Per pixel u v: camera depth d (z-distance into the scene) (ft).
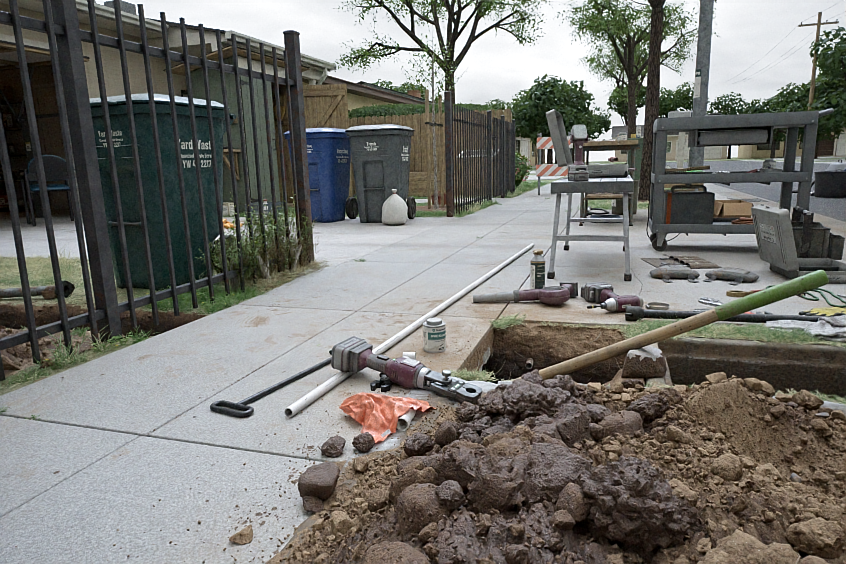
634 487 1.905
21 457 4.301
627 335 6.818
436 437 4.120
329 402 5.133
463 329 7.242
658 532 1.838
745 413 3.681
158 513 3.547
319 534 3.253
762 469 2.941
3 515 3.593
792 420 3.802
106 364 6.325
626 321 7.380
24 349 6.777
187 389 5.535
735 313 5.177
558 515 1.952
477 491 2.180
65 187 24.034
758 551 1.461
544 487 2.117
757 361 6.350
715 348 6.512
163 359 6.435
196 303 8.694
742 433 3.593
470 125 24.249
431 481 2.410
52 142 32.588
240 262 9.692
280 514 3.500
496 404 4.139
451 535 1.936
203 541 3.267
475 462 2.414
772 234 9.507
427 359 6.178
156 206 9.932
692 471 2.689
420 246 14.541
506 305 8.435
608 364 7.093
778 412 3.744
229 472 4.001
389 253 13.556
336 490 3.725
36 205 27.800
